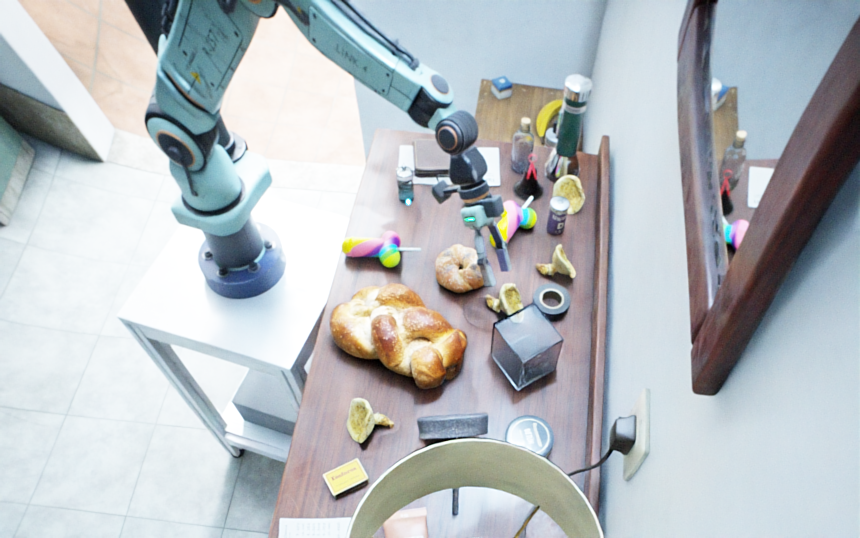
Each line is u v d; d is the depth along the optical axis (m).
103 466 1.652
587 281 0.984
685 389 0.533
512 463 0.509
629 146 0.918
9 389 1.716
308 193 2.057
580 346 0.938
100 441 1.678
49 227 1.926
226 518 1.625
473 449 0.486
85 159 2.034
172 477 1.655
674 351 0.579
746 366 0.406
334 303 0.935
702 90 0.511
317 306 1.114
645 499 0.622
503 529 0.823
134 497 1.627
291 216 1.189
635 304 0.773
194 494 1.642
